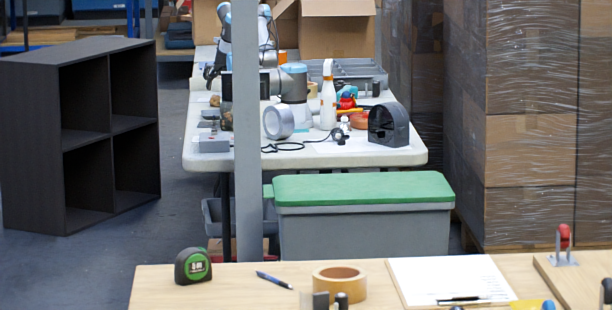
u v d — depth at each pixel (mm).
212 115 4997
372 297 2728
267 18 5106
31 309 5262
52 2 12826
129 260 5861
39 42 10671
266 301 2714
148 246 6055
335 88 5367
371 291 2764
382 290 2769
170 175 7283
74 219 6422
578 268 2821
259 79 4207
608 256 2895
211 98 5157
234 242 5462
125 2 13178
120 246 6058
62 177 6140
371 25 5991
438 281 2806
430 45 6538
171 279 2851
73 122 6517
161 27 10793
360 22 5987
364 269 2743
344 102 4887
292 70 4739
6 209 6324
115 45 6523
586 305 2602
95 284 5553
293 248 4007
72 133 6446
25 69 6111
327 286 2682
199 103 5236
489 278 2818
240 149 4248
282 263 2949
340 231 4003
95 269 5743
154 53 6683
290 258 4014
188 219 6466
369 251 4023
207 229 5593
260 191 4280
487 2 5235
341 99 4889
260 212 4294
